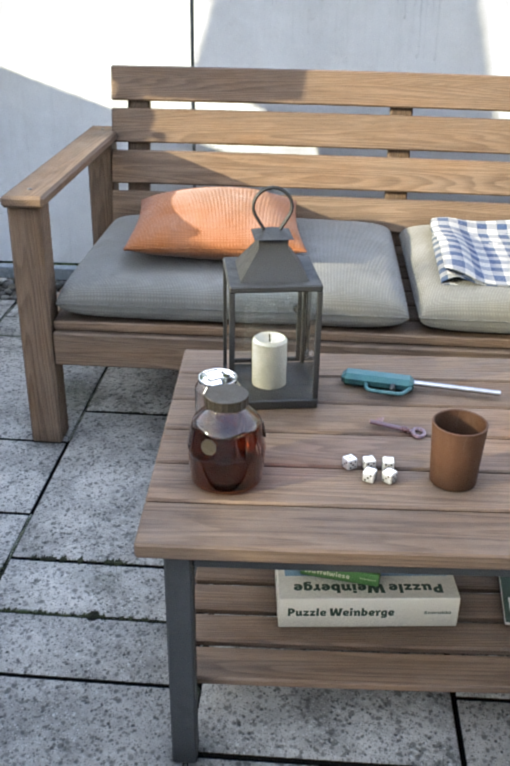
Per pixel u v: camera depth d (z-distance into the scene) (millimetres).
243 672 1237
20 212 1801
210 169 2398
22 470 1942
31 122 2714
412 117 2325
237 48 2574
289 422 1310
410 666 1251
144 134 2384
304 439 1266
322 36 2543
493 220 2383
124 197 2433
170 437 1265
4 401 2231
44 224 1835
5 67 2644
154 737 1292
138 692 1370
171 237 1931
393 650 1291
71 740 1284
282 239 1266
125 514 1799
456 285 1898
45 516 1788
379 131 2341
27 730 1298
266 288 1254
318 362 1316
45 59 2626
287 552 1037
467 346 1886
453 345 1886
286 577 1340
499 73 2552
